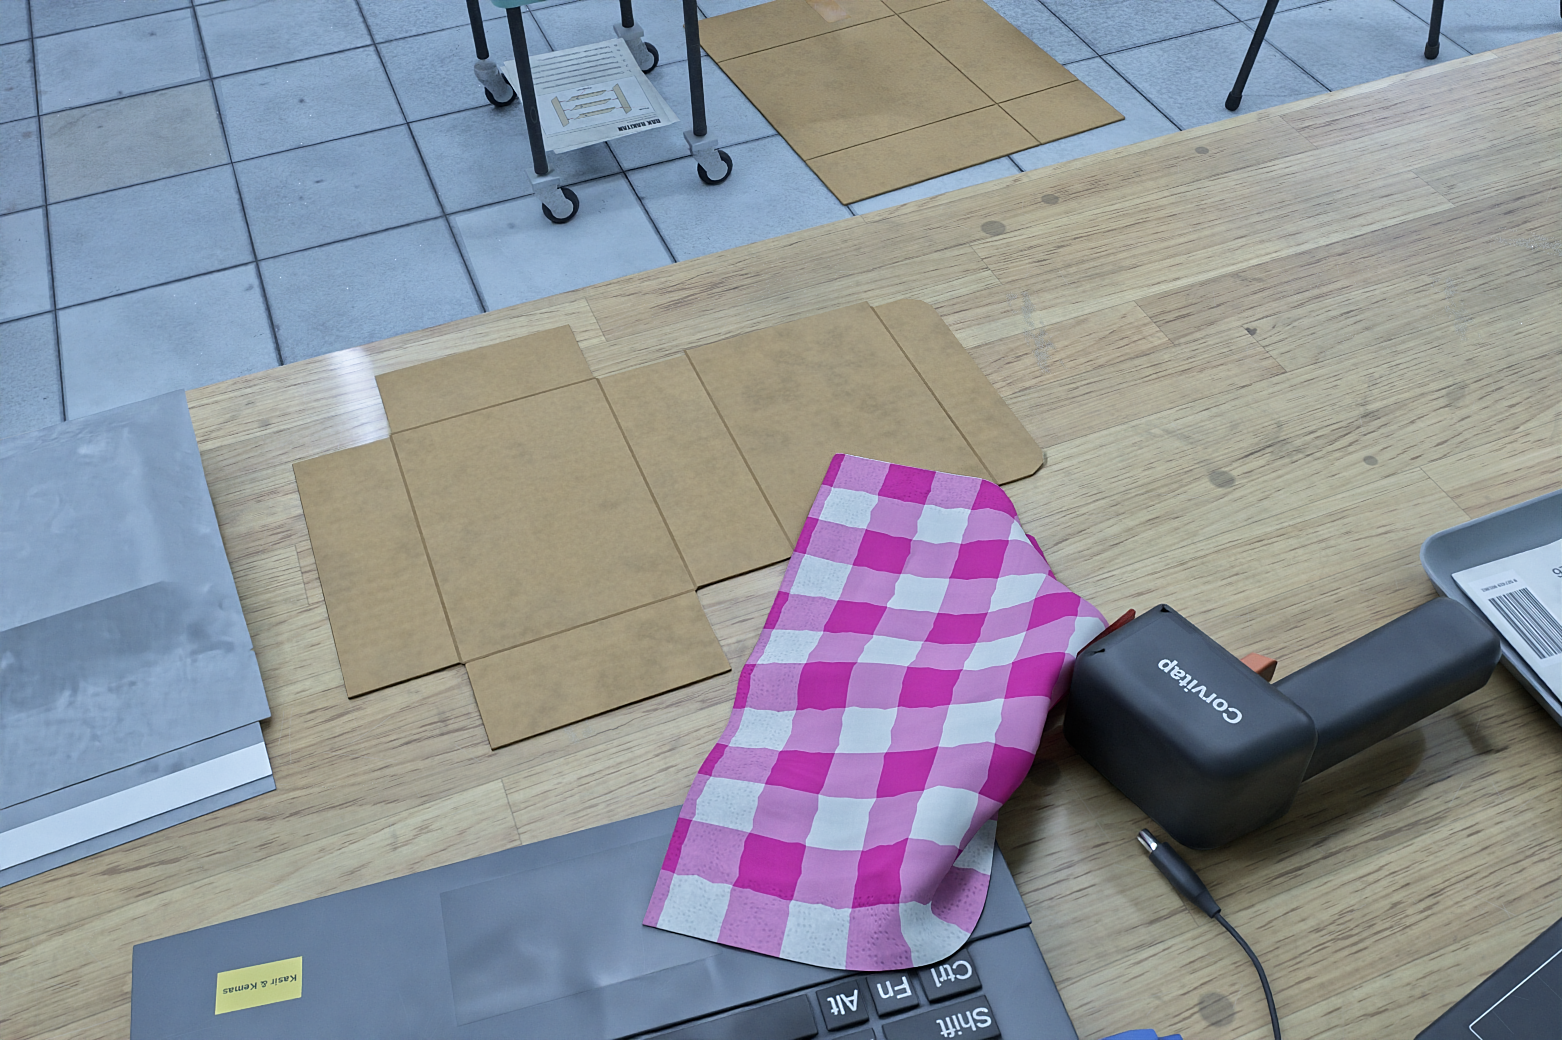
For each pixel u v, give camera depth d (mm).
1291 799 563
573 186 2397
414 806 596
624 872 553
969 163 2401
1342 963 539
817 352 782
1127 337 786
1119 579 669
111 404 2057
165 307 2206
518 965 528
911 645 626
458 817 592
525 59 2110
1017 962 526
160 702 624
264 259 2282
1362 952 541
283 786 604
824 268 835
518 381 772
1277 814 566
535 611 663
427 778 605
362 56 2706
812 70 2617
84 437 689
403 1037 511
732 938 532
